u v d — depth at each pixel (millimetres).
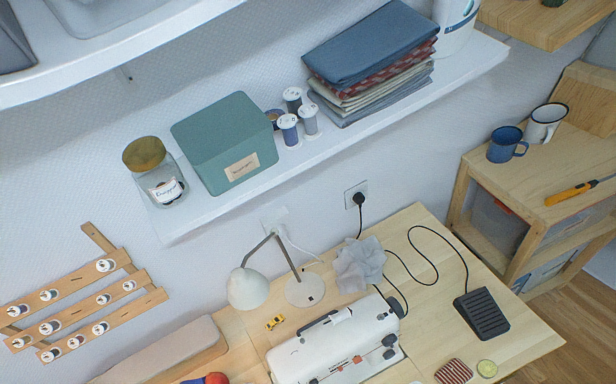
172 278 1148
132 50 486
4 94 472
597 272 1890
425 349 1144
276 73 820
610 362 1715
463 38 816
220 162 712
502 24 883
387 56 724
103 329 1068
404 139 1153
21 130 697
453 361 1078
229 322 1325
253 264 1274
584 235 1478
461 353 1118
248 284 857
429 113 1120
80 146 753
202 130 743
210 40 718
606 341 1756
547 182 1199
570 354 1753
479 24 979
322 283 1310
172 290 1188
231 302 899
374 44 758
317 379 1018
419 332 1173
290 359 993
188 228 765
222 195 775
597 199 1139
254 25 733
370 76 742
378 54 740
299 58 819
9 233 823
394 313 1003
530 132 1256
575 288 1890
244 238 1158
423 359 1131
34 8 533
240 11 708
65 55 480
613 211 1504
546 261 1457
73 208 841
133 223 939
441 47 816
